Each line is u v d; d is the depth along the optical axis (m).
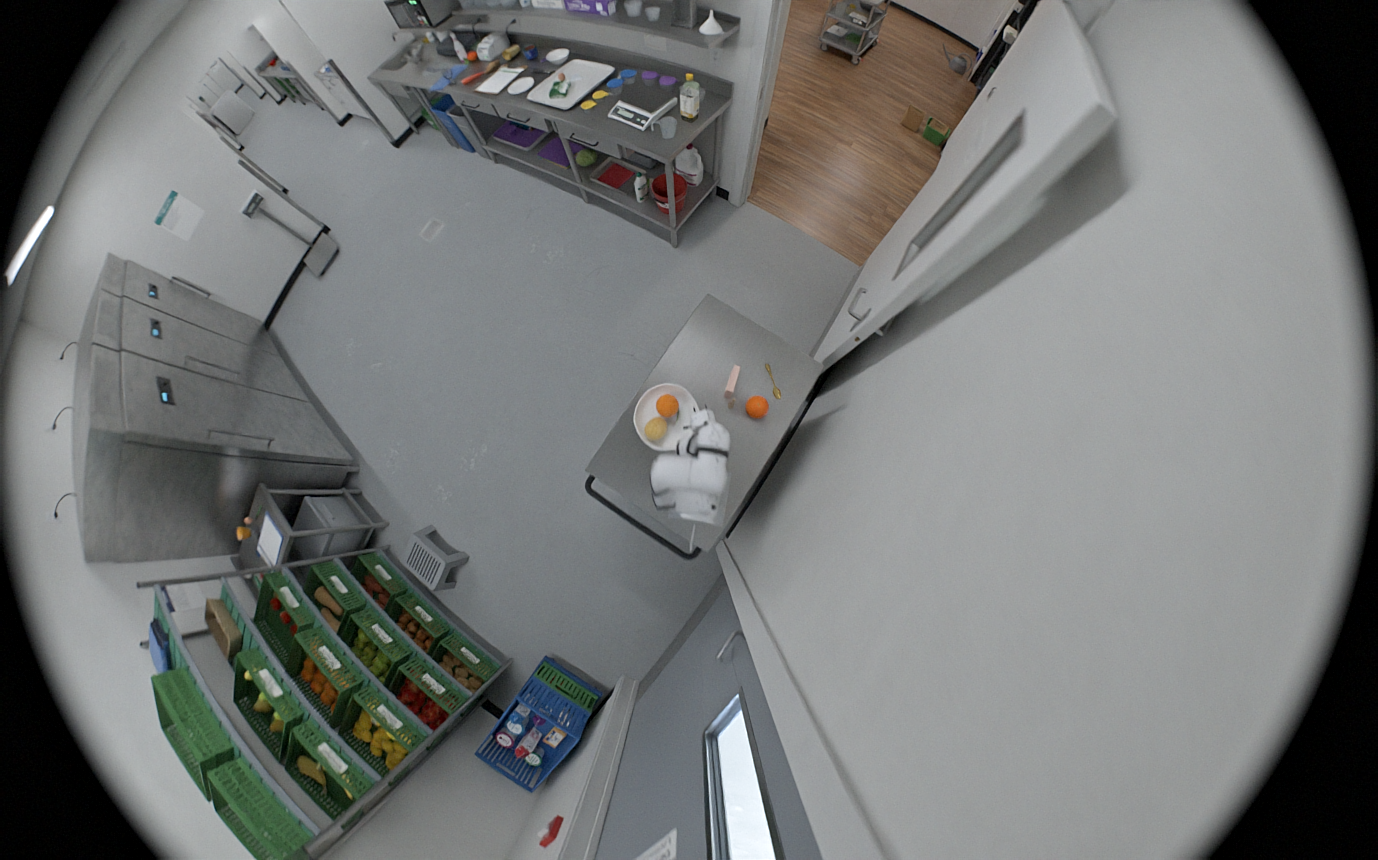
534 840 0.908
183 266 1.332
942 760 0.231
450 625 1.921
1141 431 0.223
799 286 2.424
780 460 2.070
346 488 2.232
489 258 2.512
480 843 0.916
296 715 0.694
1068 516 0.284
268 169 3.035
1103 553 0.215
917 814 0.198
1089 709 0.136
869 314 1.243
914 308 1.269
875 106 2.772
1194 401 0.160
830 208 2.537
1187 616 0.097
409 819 0.819
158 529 0.701
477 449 2.272
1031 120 0.474
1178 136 0.170
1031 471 0.379
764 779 0.544
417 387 2.353
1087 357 0.348
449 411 2.319
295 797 0.506
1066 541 0.270
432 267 2.520
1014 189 0.490
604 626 2.074
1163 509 0.165
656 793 0.812
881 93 2.816
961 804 0.171
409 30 1.476
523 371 2.355
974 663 0.291
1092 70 0.263
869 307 1.311
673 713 1.218
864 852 0.193
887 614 0.499
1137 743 0.075
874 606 0.544
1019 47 1.239
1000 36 2.153
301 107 3.304
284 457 1.517
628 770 1.108
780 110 2.738
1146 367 0.237
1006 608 0.300
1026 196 0.481
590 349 2.371
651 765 0.998
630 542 2.165
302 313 2.513
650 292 2.431
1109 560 0.204
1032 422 0.420
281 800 0.346
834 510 0.970
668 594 2.107
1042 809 0.104
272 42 1.399
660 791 0.806
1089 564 0.225
